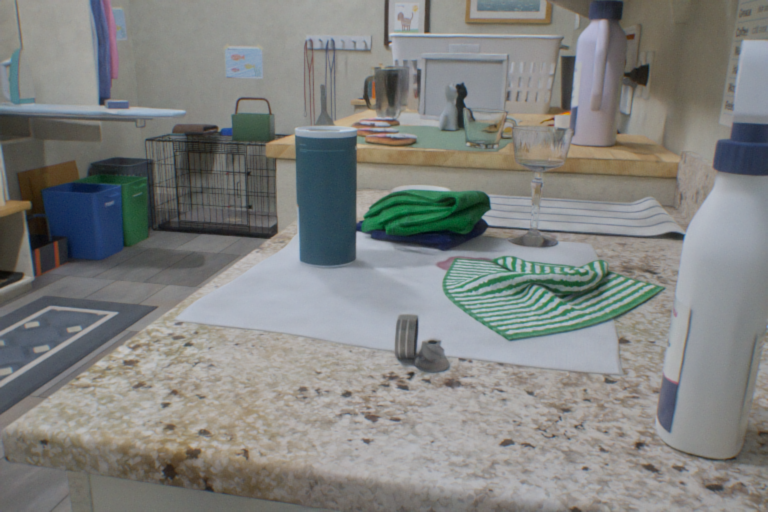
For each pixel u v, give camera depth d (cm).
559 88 433.8
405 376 53.9
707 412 42.5
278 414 47.8
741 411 42.4
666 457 43.5
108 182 432.2
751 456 43.8
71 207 378.6
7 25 345.9
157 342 59.3
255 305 68.4
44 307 311.8
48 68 349.4
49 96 353.8
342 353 57.9
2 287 318.1
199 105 485.8
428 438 45.2
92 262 382.5
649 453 44.0
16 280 326.5
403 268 81.4
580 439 45.4
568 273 70.7
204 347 58.5
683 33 132.2
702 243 40.9
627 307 69.3
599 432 46.3
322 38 452.9
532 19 423.7
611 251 90.7
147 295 332.2
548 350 59.1
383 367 55.4
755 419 48.4
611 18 134.6
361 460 42.6
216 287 73.6
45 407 48.1
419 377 53.8
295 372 54.2
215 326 63.1
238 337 60.7
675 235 98.8
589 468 42.2
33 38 346.1
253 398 50.0
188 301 69.3
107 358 56.0
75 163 427.8
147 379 52.6
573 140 140.4
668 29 146.0
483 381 53.3
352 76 458.0
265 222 457.2
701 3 120.4
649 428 47.0
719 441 42.7
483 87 182.9
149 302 322.9
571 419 47.9
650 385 53.2
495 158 125.4
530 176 125.8
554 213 110.1
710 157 107.8
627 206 115.7
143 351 57.5
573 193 125.1
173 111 320.1
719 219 40.8
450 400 50.3
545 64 213.8
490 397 50.8
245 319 64.7
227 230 445.8
